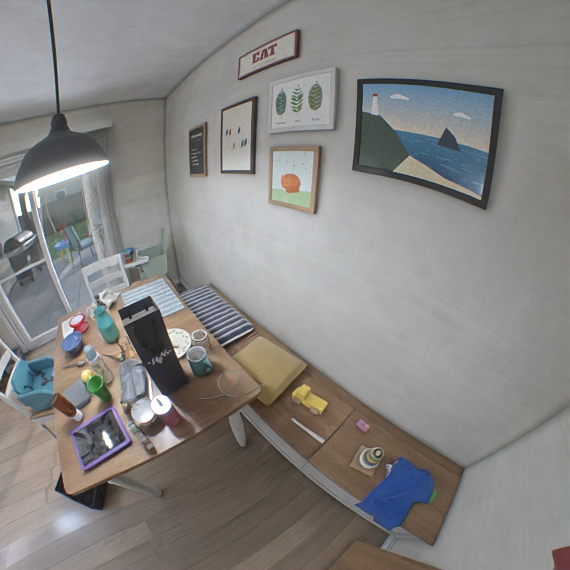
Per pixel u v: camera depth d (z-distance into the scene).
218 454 1.108
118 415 0.573
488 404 0.472
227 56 0.733
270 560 0.521
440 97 0.298
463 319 0.528
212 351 0.914
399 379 0.802
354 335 0.926
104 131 1.207
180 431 0.590
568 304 0.212
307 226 0.906
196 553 0.506
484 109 0.227
